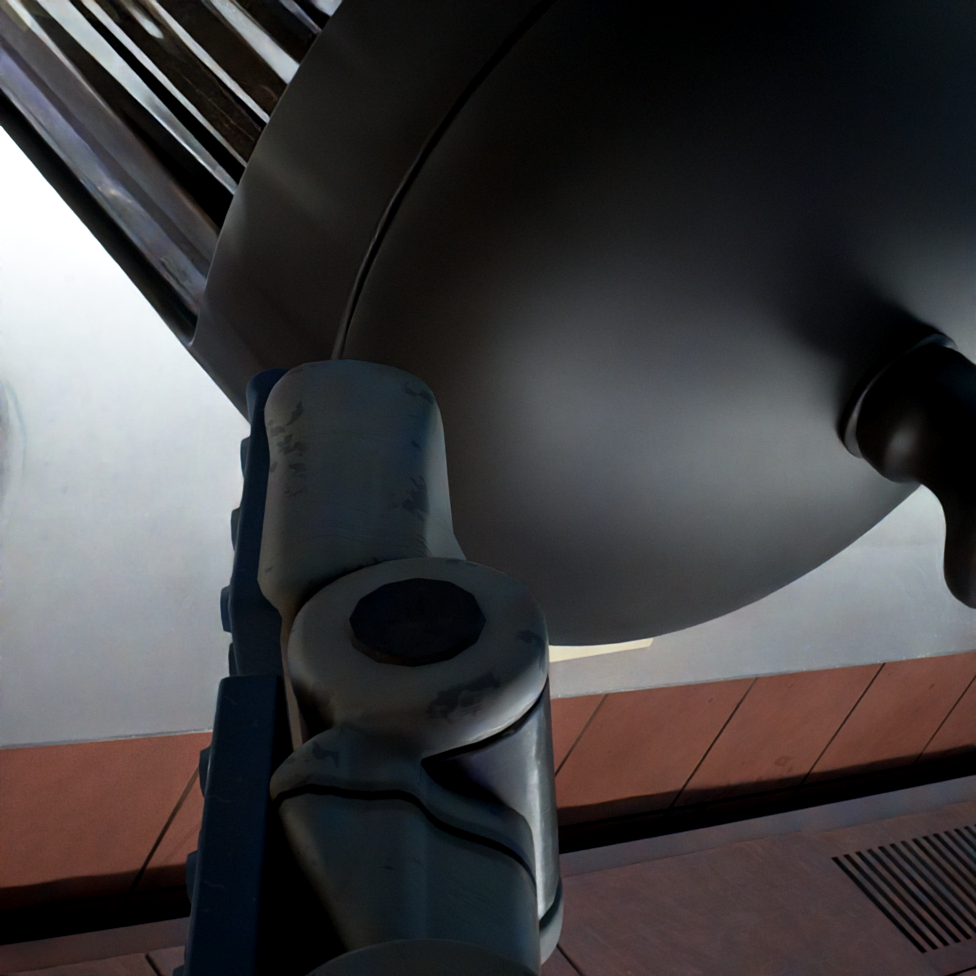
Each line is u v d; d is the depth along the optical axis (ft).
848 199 0.731
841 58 0.716
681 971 8.423
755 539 0.813
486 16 0.717
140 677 1.794
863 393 0.775
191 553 1.740
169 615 1.769
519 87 0.704
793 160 0.716
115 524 1.666
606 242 0.707
